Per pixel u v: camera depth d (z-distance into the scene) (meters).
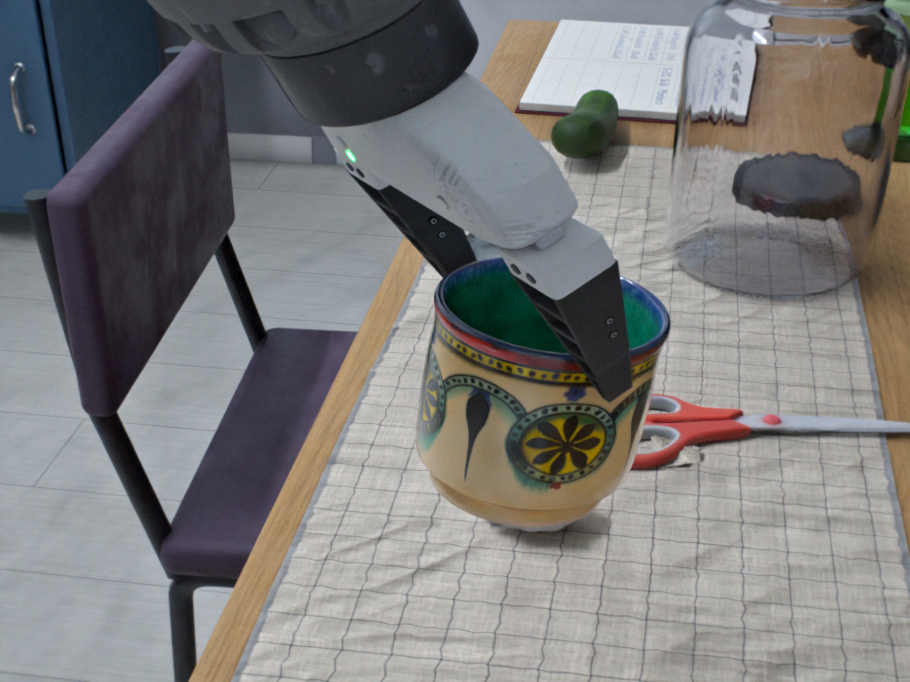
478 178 0.413
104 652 1.718
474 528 0.792
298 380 1.416
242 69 3.019
